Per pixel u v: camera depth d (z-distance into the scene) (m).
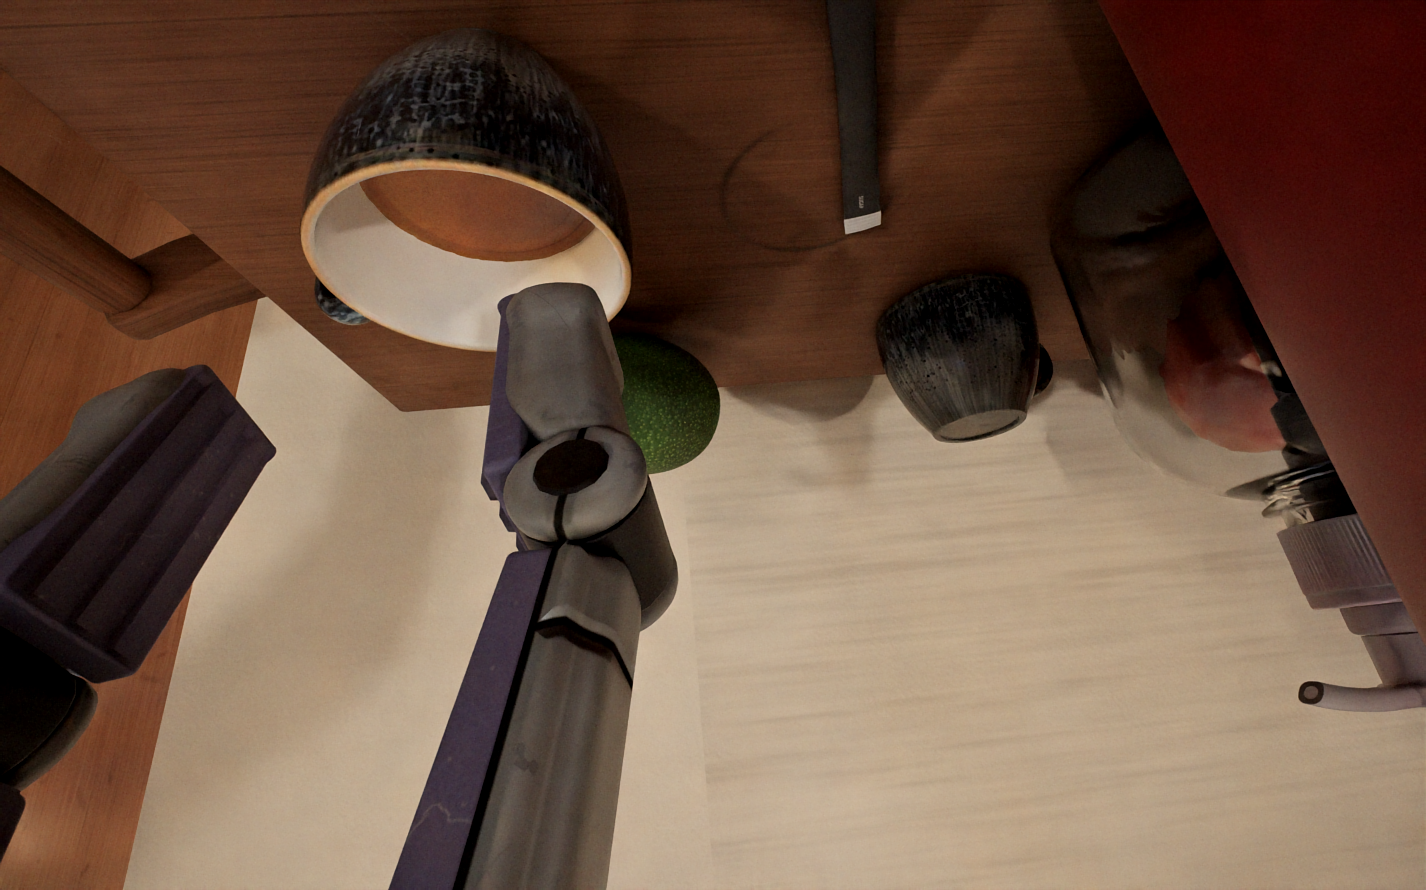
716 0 0.134
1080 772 0.317
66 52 0.131
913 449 0.384
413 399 0.295
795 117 0.165
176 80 0.139
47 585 0.053
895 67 0.154
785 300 0.247
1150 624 0.346
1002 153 0.185
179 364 0.476
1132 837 0.306
